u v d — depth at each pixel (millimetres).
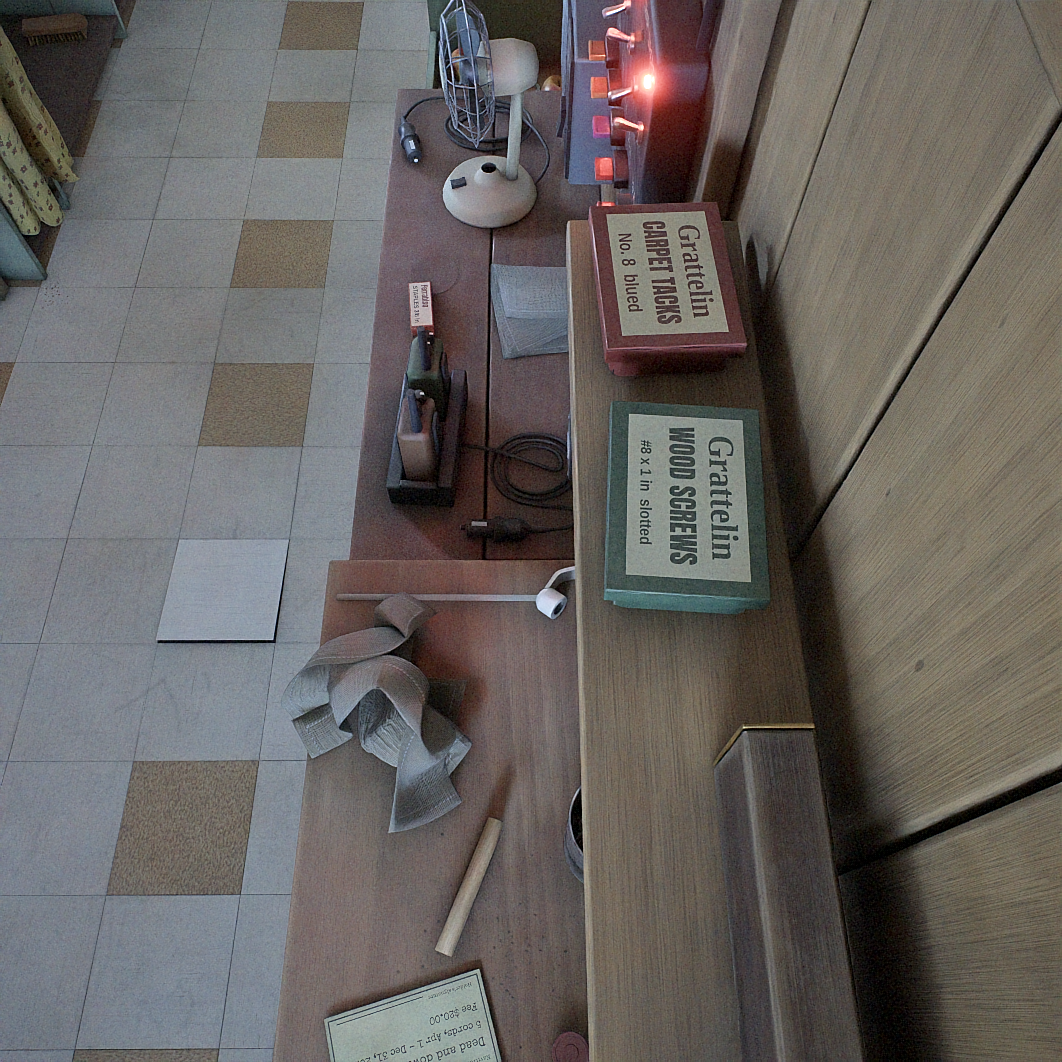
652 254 442
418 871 757
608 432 426
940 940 269
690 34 513
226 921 1525
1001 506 235
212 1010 1462
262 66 2581
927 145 276
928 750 277
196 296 2173
